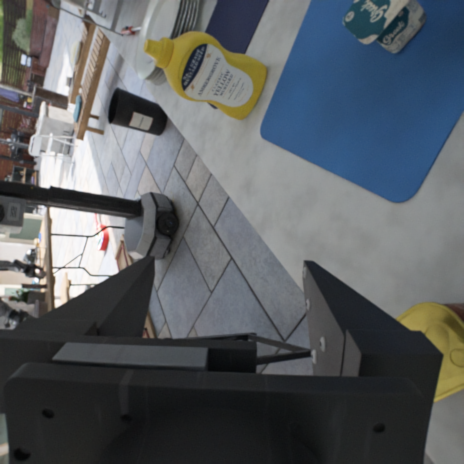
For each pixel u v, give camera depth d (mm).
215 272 1946
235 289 1768
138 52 913
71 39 9803
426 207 311
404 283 319
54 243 7275
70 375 79
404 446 77
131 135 3586
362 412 76
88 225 4786
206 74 485
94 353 88
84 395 77
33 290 2277
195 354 88
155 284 2628
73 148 6651
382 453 78
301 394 75
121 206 2312
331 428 77
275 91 507
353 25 334
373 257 349
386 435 77
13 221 1876
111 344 92
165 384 77
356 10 334
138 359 86
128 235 2527
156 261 2667
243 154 561
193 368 84
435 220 303
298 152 452
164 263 2539
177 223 2398
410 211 323
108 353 88
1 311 1831
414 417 75
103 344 92
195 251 2169
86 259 4629
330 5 433
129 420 80
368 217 359
